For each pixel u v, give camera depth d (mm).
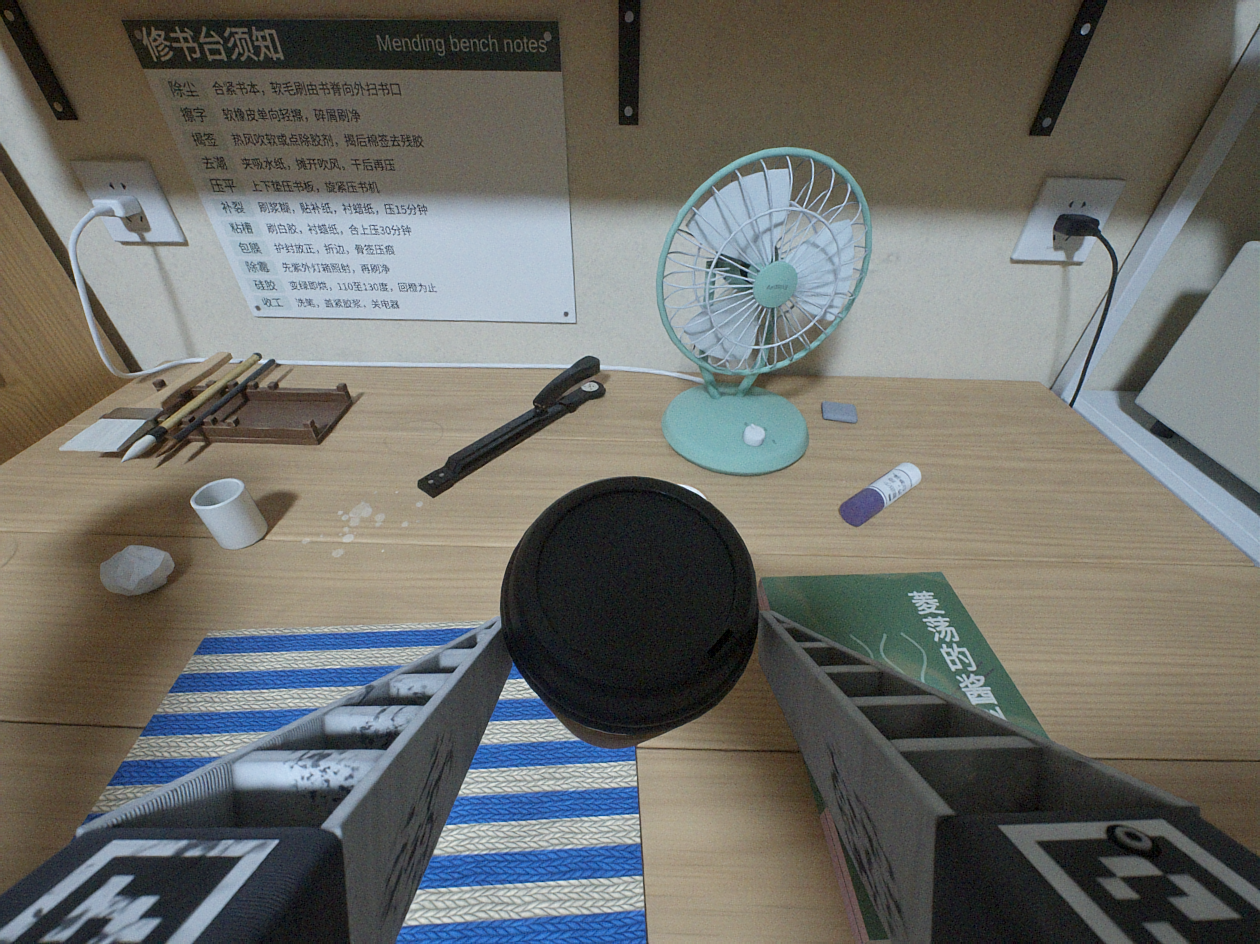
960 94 505
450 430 580
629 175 557
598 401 633
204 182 565
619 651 112
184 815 64
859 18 472
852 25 475
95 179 561
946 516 481
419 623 379
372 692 92
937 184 554
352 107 520
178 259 624
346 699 87
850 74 498
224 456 537
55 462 525
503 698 335
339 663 353
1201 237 579
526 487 505
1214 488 534
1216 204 558
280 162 552
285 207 580
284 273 627
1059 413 627
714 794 296
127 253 620
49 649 360
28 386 580
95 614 384
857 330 660
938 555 443
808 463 541
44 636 368
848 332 662
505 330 672
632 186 564
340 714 83
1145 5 459
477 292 636
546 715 327
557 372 689
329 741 83
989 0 461
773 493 503
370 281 631
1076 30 466
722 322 478
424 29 480
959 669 338
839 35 480
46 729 317
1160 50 478
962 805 70
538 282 627
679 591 122
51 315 601
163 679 345
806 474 527
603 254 609
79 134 543
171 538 445
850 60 491
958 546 451
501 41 485
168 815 62
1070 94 502
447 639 369
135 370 721
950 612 373
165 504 479
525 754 309
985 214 571
